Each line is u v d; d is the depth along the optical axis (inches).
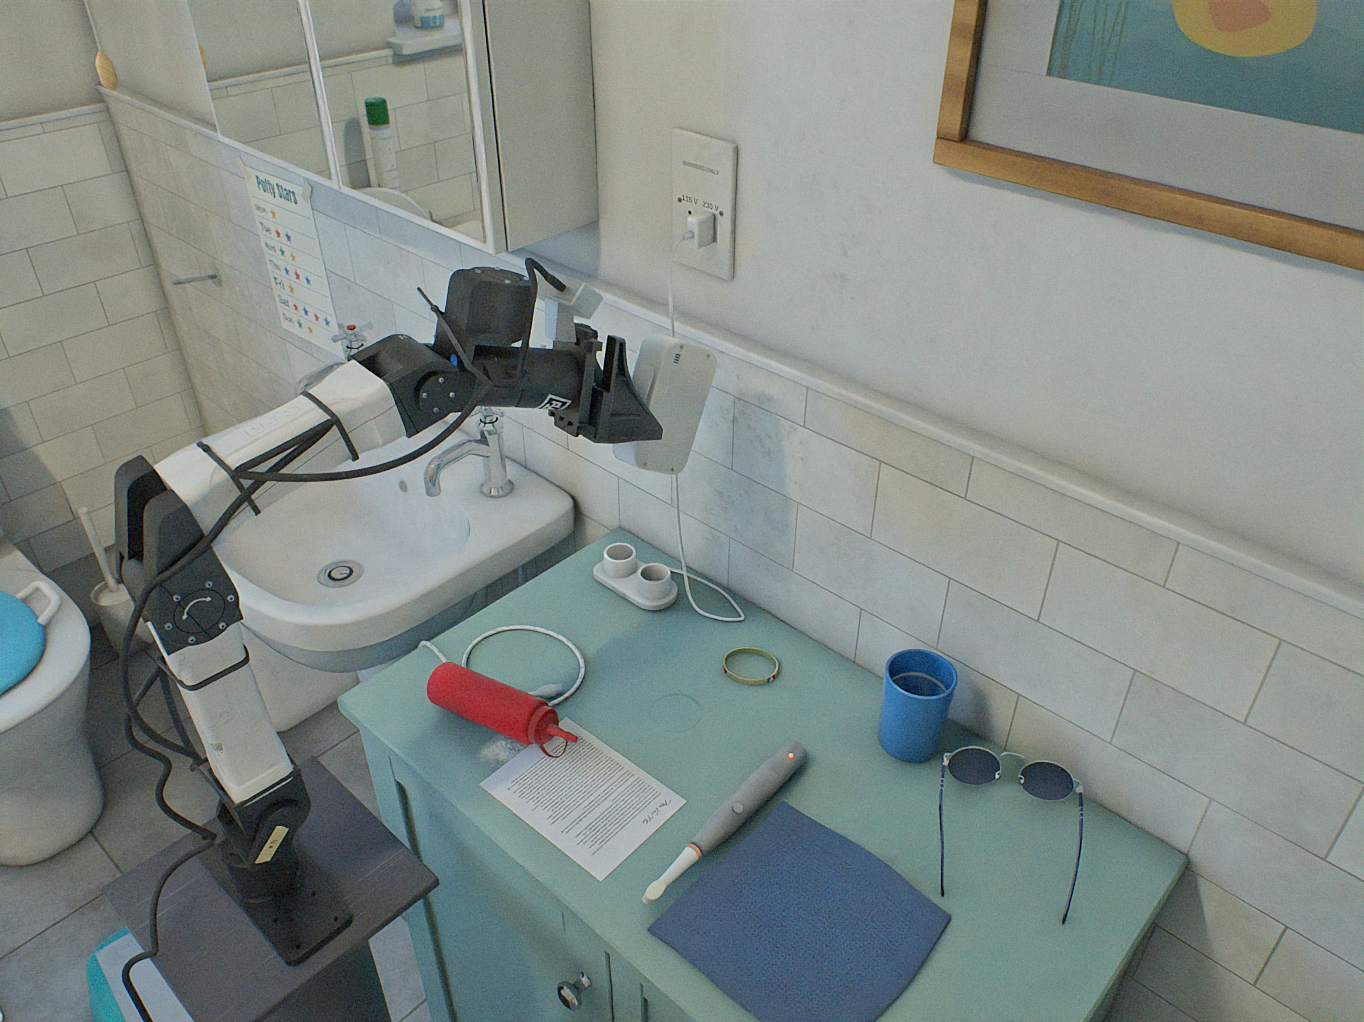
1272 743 36.50
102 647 96.96
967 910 38.90
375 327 67.78
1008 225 35.95
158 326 91.83
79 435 90.49
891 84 36.70
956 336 39.26
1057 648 41.15
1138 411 35.61
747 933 37.89
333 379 34.48
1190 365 33.73
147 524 30.64
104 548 97.12
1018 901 39.22
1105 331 35.20
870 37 36.48
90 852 78.91
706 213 44.26
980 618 43.20
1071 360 36.49
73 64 80.00
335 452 34.03
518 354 37.77
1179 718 38.67
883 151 38.04
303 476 31.73
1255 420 33.07
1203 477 35.03
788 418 45.85
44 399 87.20
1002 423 39.51
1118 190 32.04
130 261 87.93
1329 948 38.47
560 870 40.17
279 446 31.99
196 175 76.41
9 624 72.53
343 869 42.18
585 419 39.03
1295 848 37.66
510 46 42.54
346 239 65.50
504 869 43.36
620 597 53.22
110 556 97.86
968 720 46.19
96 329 88.07
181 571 31.22
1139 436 35.97
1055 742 43.29
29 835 76.17
